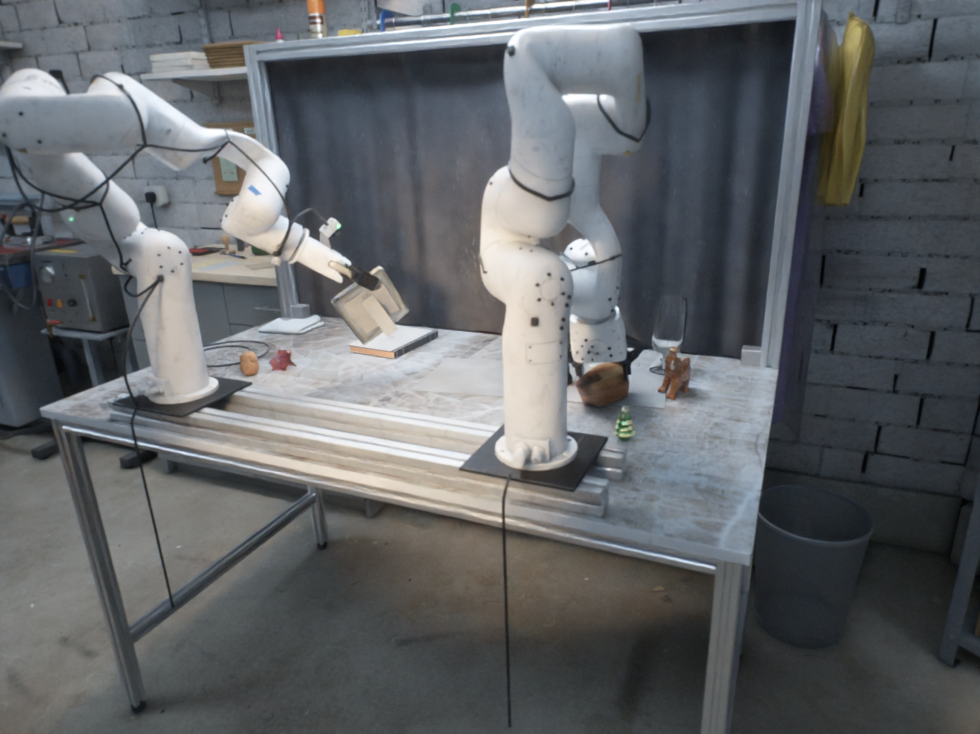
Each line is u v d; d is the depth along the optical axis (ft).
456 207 5.707
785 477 7.504
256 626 6.368
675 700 5.421
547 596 6.650
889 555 7.121
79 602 6.776
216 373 5.154
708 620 6.271
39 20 9.593
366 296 4.711
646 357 5.223
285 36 8.192
